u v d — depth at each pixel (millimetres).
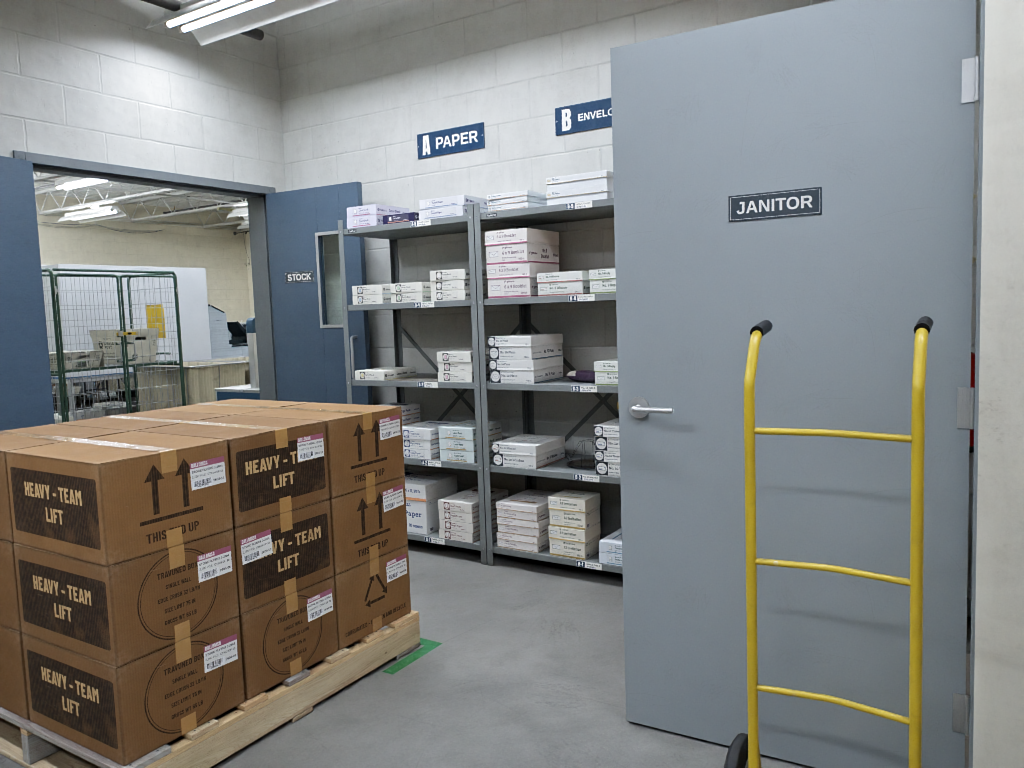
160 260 14242
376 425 2864
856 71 1952
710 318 2193
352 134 4835
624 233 2298
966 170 1854
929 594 1978
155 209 13052
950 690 1974
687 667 2324
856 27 1943
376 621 2879
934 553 1964
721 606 2254
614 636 3091
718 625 2264
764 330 1866
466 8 4312
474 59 4315
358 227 4275
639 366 2312
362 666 2786
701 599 2283
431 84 4484
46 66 3881
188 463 2203
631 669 2417
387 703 2623
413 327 4718
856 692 2089
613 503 4110
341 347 4831
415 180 4608
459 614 3372
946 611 1962
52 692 2224
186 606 2205
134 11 4266
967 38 1829
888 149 1932
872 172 1955
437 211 3987
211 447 2266
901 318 1952
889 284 1959
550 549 3821
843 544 2071
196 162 4608
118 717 2048
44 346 3824
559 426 4241
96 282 6873
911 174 1912
